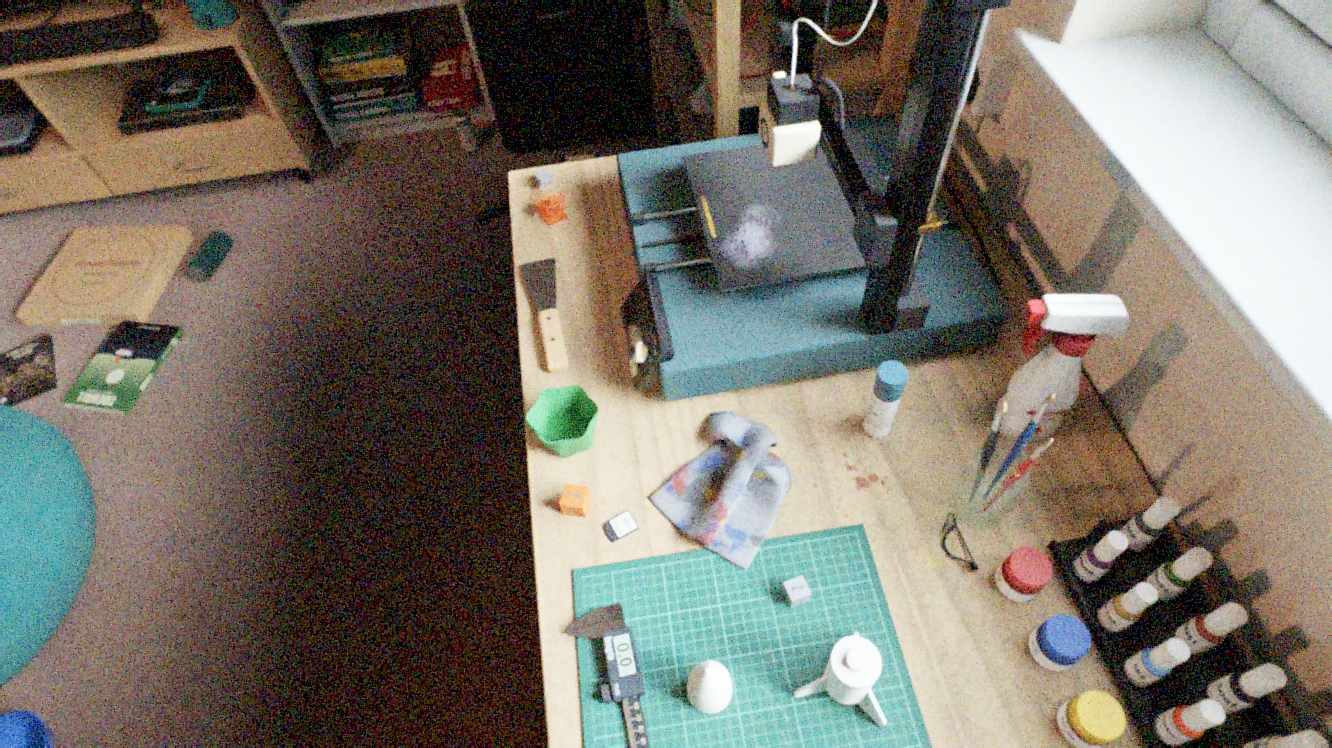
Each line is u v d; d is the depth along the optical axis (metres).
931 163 0.649
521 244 1.049
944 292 0.874
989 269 0.988
